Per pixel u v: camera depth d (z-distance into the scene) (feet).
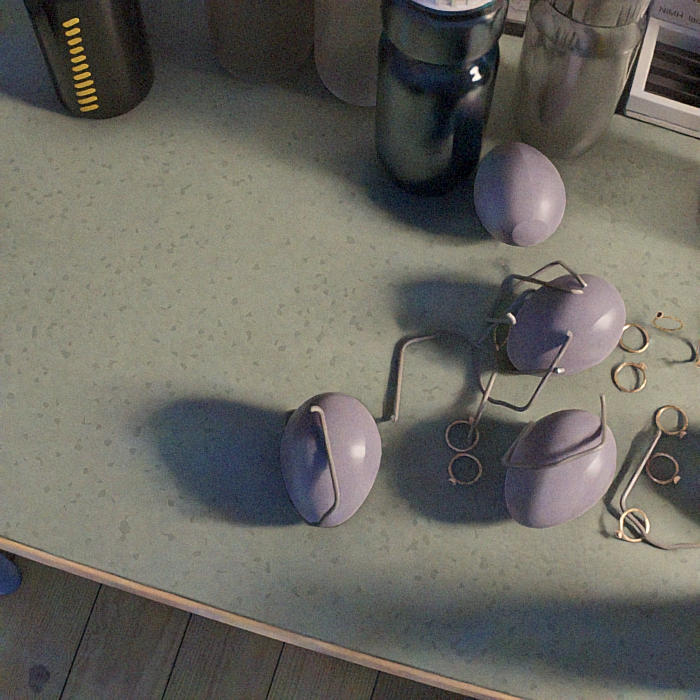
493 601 2.232
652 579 2.250
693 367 2.428
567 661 2.187
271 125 2.653
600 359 2.314
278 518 2.294
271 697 4.495
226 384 2.404
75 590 4.650
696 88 2.667
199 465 2.335
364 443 2.180
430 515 2.299
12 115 2.663
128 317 2.461
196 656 4.554
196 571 2.250
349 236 2.541
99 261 2.513
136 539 2.273
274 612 2.221
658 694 2.161
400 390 2.402
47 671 4.518
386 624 2.214
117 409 2.380
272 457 2.343
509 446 2.357
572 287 2.285
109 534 2.277
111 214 2.559
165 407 2.383
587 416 2.211
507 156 2.419
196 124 2.653
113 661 4.540
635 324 2.456
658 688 2.165
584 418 2.201
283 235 2.541
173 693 4.494
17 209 2.563
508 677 2.175
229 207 2.567
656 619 2.218
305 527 2.287
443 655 2.191
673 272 2.515
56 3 2.257
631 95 2.592
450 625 2.214
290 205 2.570
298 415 2.208
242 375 2.412
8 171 2.602
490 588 2.242
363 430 2.187
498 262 2.520
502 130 2.654
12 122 2.655
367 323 2.460
